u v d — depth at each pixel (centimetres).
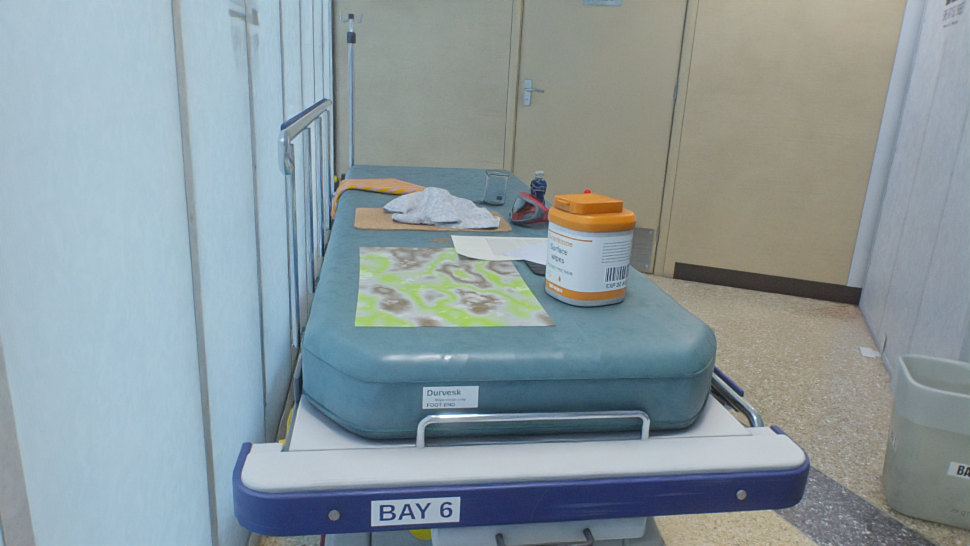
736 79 374.3
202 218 113.0
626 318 111.3
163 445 92.7
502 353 95.9
